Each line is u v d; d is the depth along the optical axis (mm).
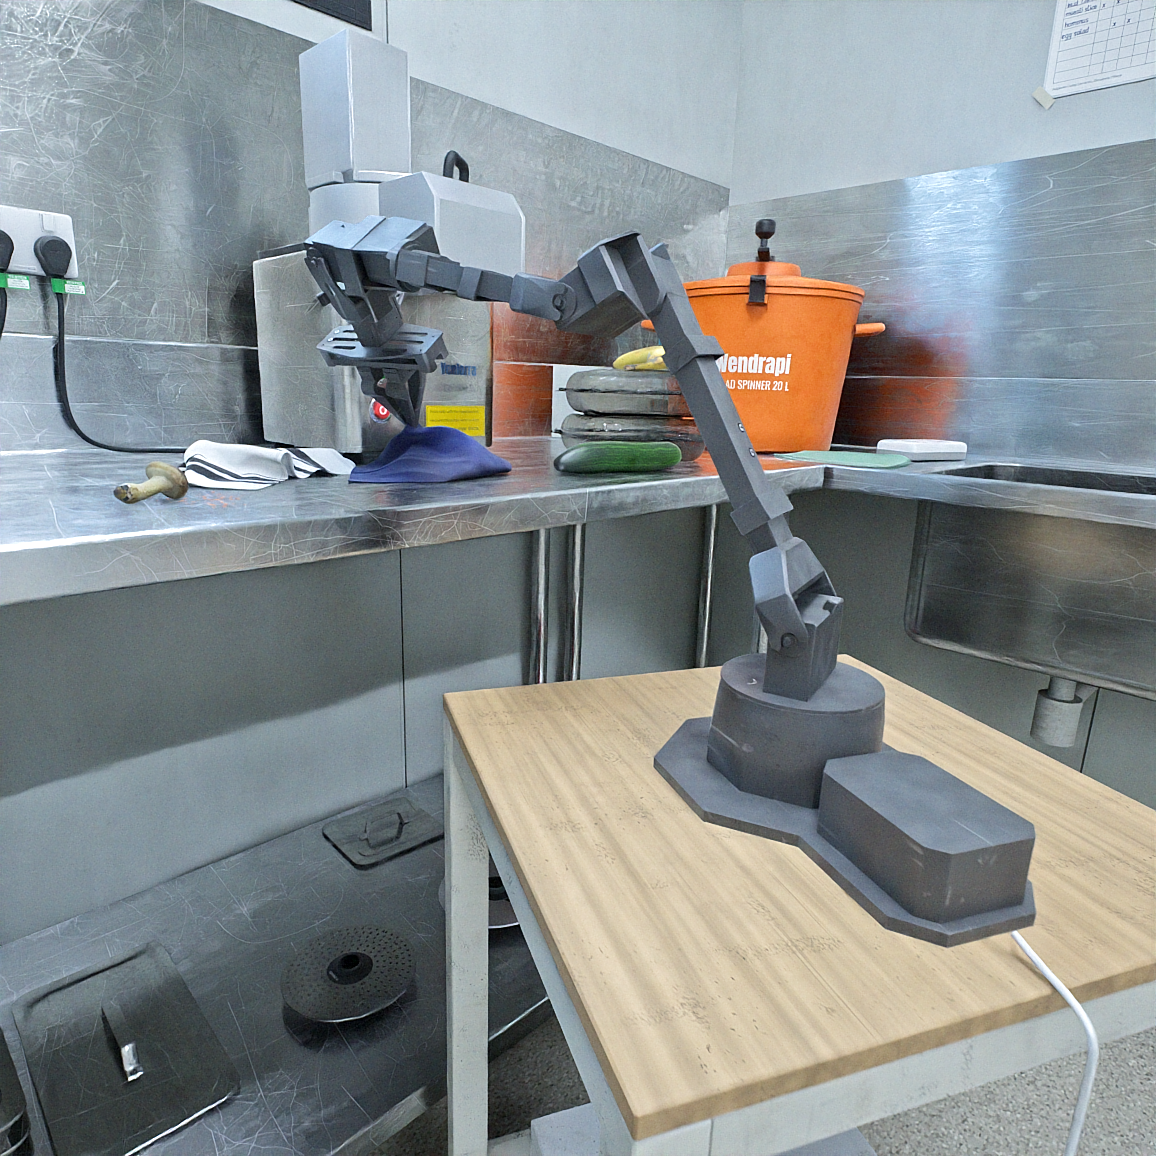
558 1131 812
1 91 932
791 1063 354
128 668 1164
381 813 1446
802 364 1446
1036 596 1130
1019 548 1135
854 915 457
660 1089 339
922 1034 377
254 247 1171
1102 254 1432
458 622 1600
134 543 539
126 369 1063
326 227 754
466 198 904
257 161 1150
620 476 972
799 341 1429
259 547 602
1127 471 1383
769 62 1823
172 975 1037
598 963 412
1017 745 689
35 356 989
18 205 964
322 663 1395
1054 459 1518
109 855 1198
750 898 469
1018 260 1528
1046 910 467
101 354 1039
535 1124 818
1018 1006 397
